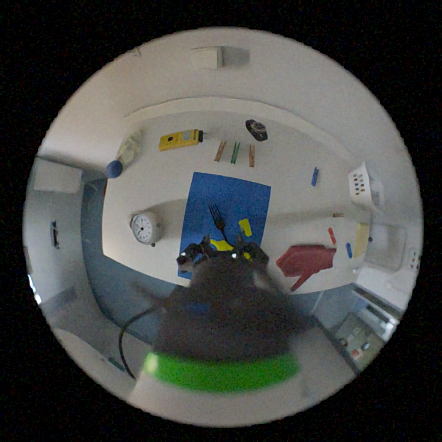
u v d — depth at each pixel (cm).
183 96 19.8
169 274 29.9
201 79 13.2
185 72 9.5
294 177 27.2
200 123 26.2
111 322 129.5
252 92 17.3
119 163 24.0
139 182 27.9
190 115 25.8
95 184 111.7
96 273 125.5
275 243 28.8
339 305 125.3
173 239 29.0
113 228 29.1
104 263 122.3
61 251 56.5
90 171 67.5
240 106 22.5
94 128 16.4
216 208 28.2
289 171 27.1
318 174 26.9
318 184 27.2
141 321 130.5
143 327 132.2
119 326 134.9
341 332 110.7
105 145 35.7
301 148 26.3
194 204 28.2
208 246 18.1
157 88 13.3
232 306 5.2
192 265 15.0
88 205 114.9
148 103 19.1
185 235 28.8
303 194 27.6
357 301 127.4
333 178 26.7
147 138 26.5
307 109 16.1
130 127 25.8
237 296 5.9
